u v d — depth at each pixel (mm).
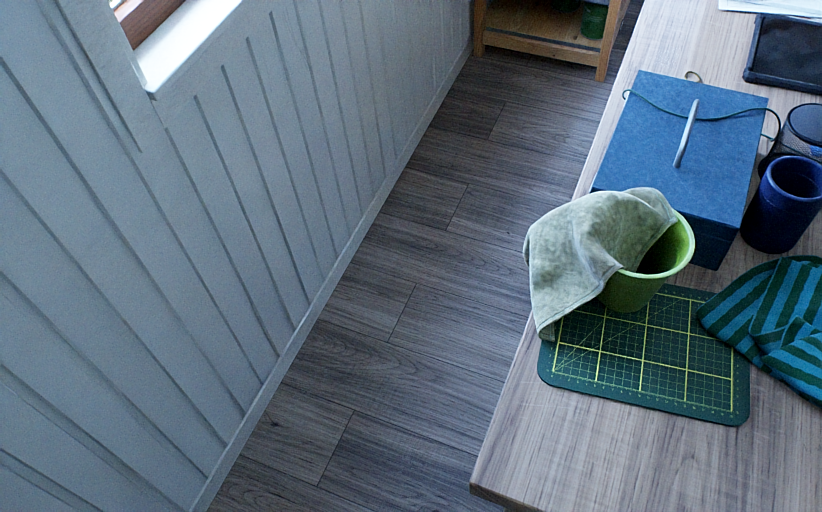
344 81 1598
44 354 951
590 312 812
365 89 1724
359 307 1851
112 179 978
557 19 2412
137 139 993
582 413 740
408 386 1700
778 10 1145
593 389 752
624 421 732
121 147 986
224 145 1215
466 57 2466
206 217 1238
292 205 1528
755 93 1034
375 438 1622
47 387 974
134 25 1024
